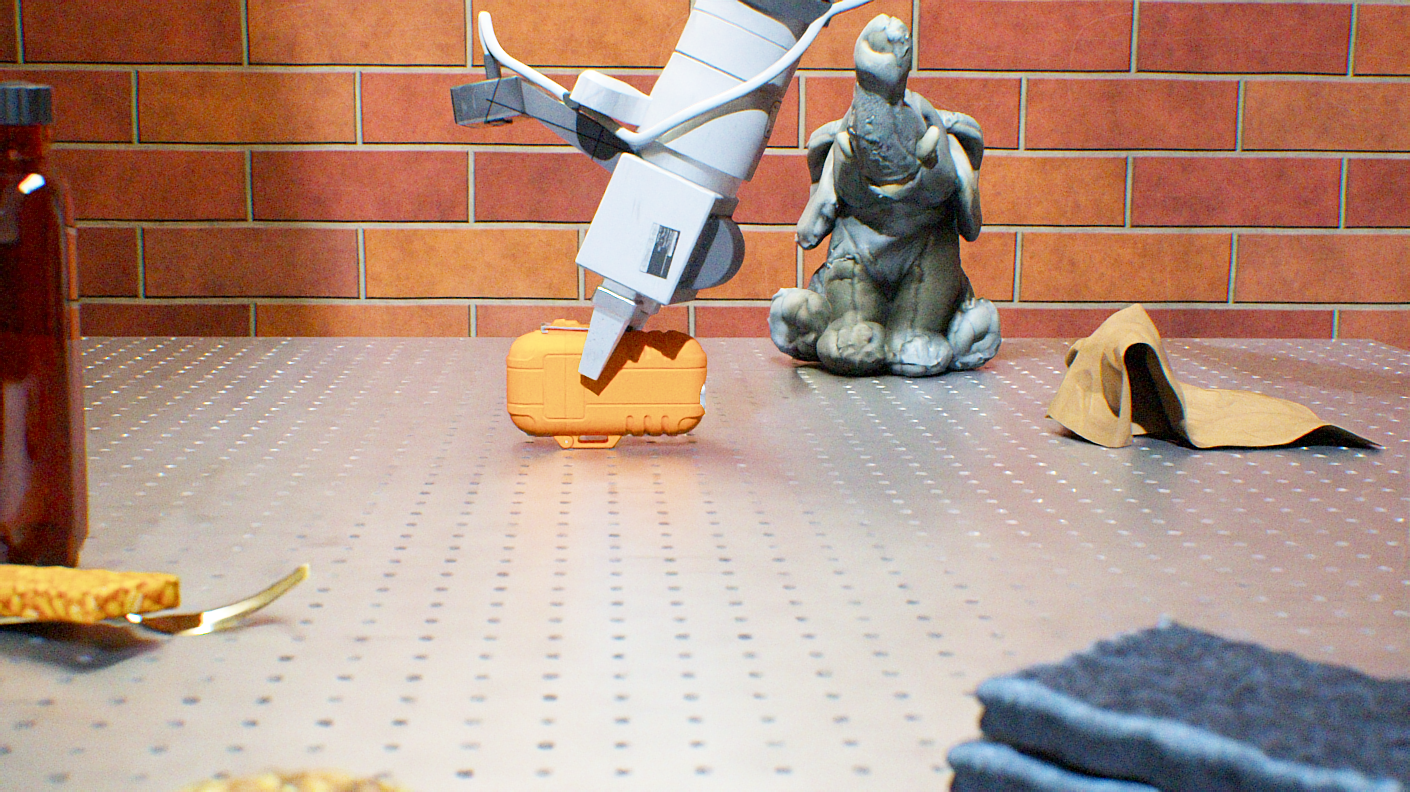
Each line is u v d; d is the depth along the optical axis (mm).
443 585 821
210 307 1858
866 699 670
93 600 697
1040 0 1836
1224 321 1891
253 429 1199
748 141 1094
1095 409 1170
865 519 957
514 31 1826
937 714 654
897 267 1464
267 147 1835
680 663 711
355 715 648
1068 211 1869
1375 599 815
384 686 680
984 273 1876
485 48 1142
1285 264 1884
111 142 1830
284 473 1061
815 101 1845
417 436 1179
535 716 648
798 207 1860
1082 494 1022
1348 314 1894
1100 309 1885
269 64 1823
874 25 1357
